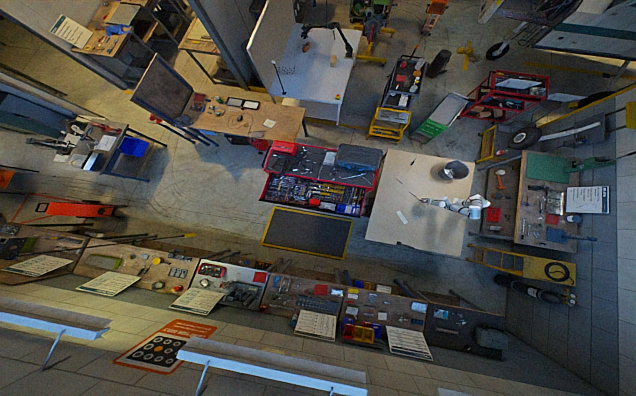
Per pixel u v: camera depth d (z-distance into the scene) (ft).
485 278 10.496
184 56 13.675
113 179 11.835
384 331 7.412
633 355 6.017
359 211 8.336
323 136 12.312
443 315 7.503
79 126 9.961
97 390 3.777
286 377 3.923
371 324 7.186
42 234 8.282
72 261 7.969
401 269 10.626
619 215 7.150
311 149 8.560
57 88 13.215
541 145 10.808
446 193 9.010
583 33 9.780
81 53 10.580
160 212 11.390
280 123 9.277
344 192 8.628
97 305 6.295
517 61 13.358
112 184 11.769
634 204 6.871
